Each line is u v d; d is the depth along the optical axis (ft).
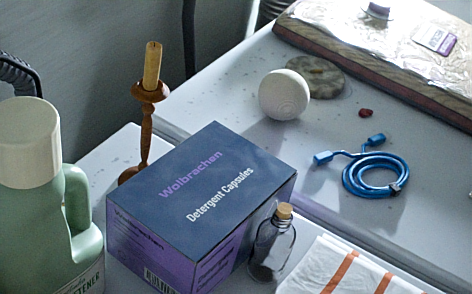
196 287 1.718
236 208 1.810
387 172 2.504
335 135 2.646
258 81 2.880
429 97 2.846
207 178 1.892
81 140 2.975
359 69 2.996
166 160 1.925
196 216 1.757
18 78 1.986
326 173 2.434
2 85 2.230
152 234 1.691
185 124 2.531
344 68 3.049
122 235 1.810
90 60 2.720
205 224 1.738
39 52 2.352
